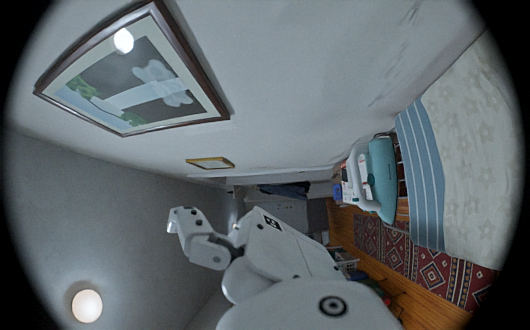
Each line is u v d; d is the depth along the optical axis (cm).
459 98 17.8
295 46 26.4
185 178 185.4
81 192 70.5
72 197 63.5
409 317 88.5
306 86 38.4
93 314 46.8
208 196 276.2
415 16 15.6
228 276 6.5
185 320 142.5
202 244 7.3
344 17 19.5
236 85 37.2
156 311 106.9
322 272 8.8
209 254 7.3
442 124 23.3
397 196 42.0
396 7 15.3
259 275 6.3
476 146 15.5
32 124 30.6
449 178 22.3
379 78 33.2
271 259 7.3
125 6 13.9
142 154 84.5
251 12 19.6
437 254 80.8
